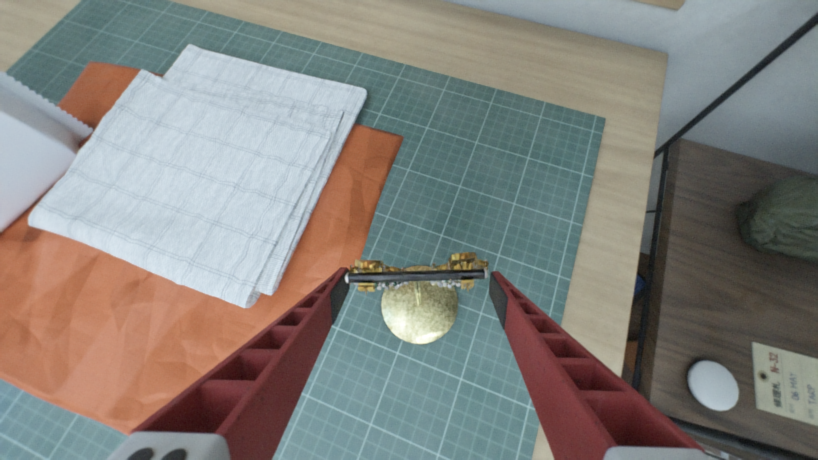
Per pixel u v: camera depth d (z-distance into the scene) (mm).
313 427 219
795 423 284
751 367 301
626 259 258
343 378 229
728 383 287
